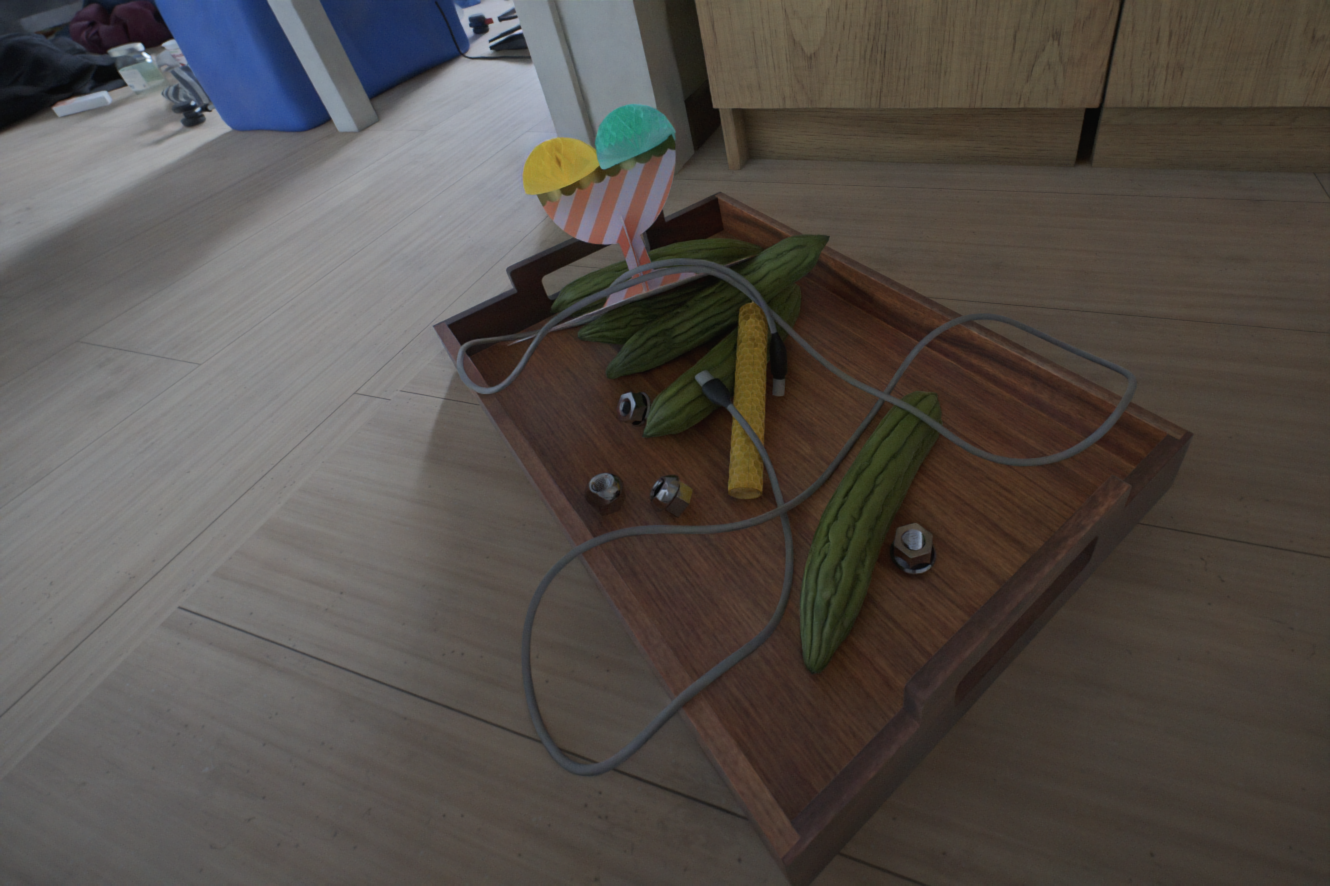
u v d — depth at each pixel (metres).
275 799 0.311
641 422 0.453
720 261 0.583
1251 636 0.313
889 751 0.255
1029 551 0.352
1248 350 0.456
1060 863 0.258
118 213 0.934
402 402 0.528
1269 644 0.309
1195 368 0.450
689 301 0.493
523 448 0.408
